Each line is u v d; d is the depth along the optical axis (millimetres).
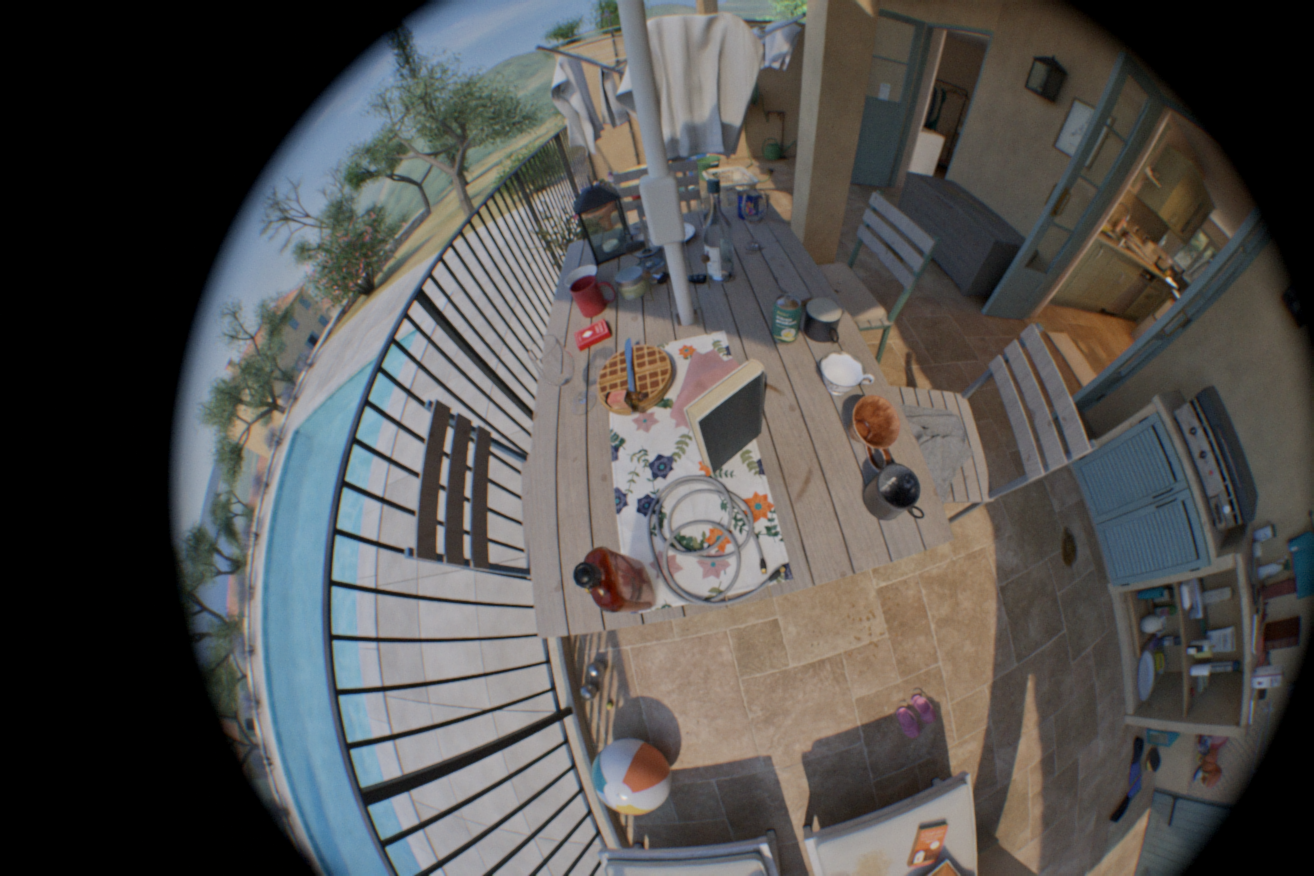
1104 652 1034
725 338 739
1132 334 2033
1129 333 2069
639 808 725
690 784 967
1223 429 413
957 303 1874
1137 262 1210
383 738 268
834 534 579
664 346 734
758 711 1084
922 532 577
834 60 503
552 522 588
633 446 641
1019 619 1159
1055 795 770
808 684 1119
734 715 1078
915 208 1919
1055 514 1329
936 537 572
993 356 1700
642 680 1123
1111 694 933
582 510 597
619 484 613
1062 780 799
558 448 645
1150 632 900
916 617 1195
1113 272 1448
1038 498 1363
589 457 636
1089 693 965
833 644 1172
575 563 561
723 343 734
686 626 1202
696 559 564
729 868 588
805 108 764
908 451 635
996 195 1528
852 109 702
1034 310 1832
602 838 745
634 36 157
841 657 1153
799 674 1134
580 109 989
